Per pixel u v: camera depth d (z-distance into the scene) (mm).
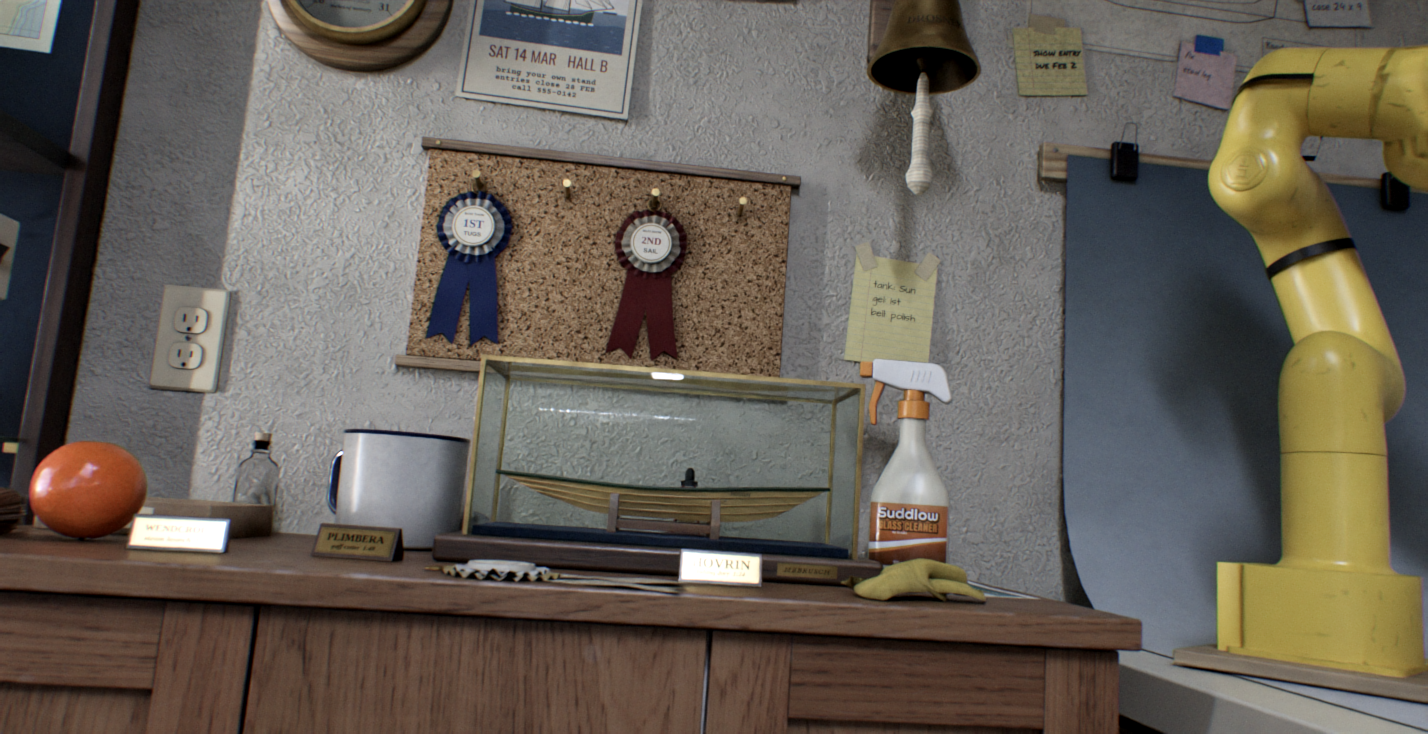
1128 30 1269
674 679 660
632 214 1143
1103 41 1262
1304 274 985
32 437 994
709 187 1161
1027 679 689
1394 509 1184
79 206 1032
